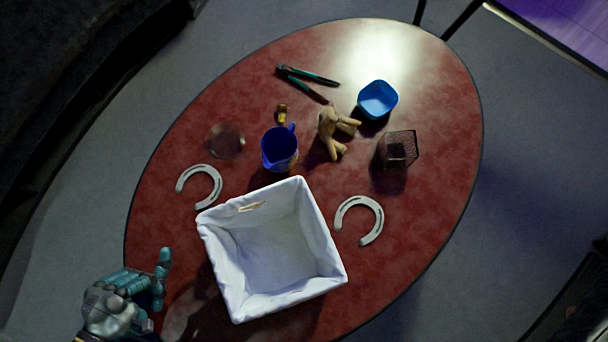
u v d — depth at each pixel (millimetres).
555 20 1429
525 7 1451
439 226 844
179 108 1547
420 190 861
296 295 647
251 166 915
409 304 1324
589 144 1346
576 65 1397
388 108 893
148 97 1571
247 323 855
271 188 688
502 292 1297
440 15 1489
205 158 932
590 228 1300
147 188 936
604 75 1374
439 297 1317
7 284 1503
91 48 1195
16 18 1172
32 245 1519
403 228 852
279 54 956
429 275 1333
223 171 921
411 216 854
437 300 1316
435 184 860
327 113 799
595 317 901
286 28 1554
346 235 863
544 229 1316
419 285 1331
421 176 866
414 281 831
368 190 874
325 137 852
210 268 885
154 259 904
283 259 856
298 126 919
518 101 1399
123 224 1491
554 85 1394
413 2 1511
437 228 843
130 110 1570
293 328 842
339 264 650
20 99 1131
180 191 921
